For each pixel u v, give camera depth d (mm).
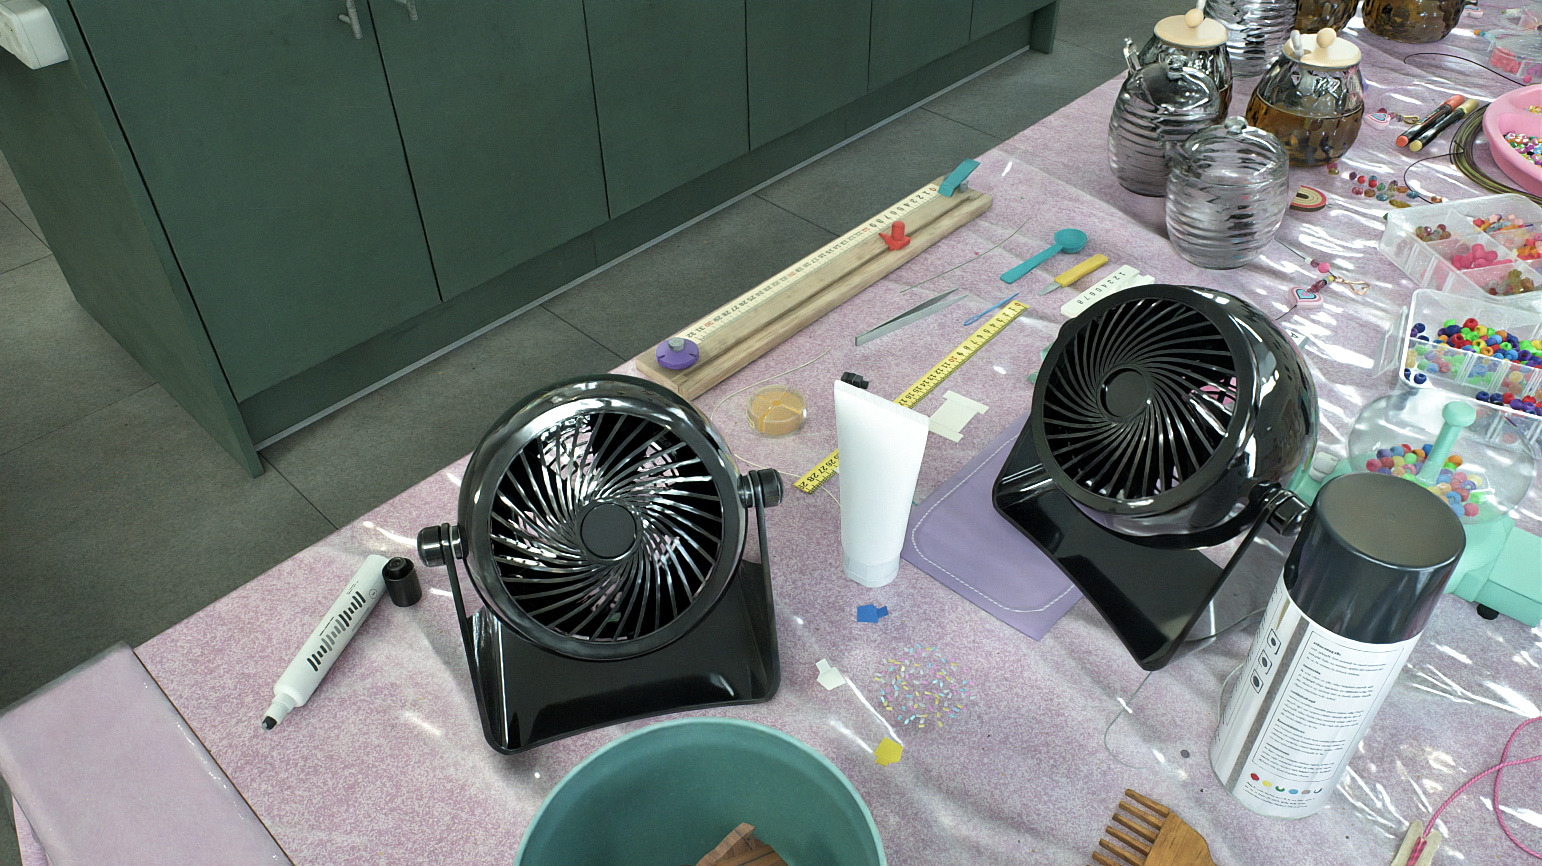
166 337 1874
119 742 668
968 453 845
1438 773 641
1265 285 1003
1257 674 581
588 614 576
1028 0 2978
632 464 576
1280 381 611
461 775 648
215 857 613
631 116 2169
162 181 1596
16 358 2191
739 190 2593
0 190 2682
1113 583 737
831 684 691
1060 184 1141
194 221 1654
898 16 2617
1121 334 654
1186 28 1157
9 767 655
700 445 585
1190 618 660
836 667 701
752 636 707
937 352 937
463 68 1860
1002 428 865
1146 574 743
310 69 1676
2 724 675
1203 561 752
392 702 686
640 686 684
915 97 2924
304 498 1895
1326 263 1012
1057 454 671
